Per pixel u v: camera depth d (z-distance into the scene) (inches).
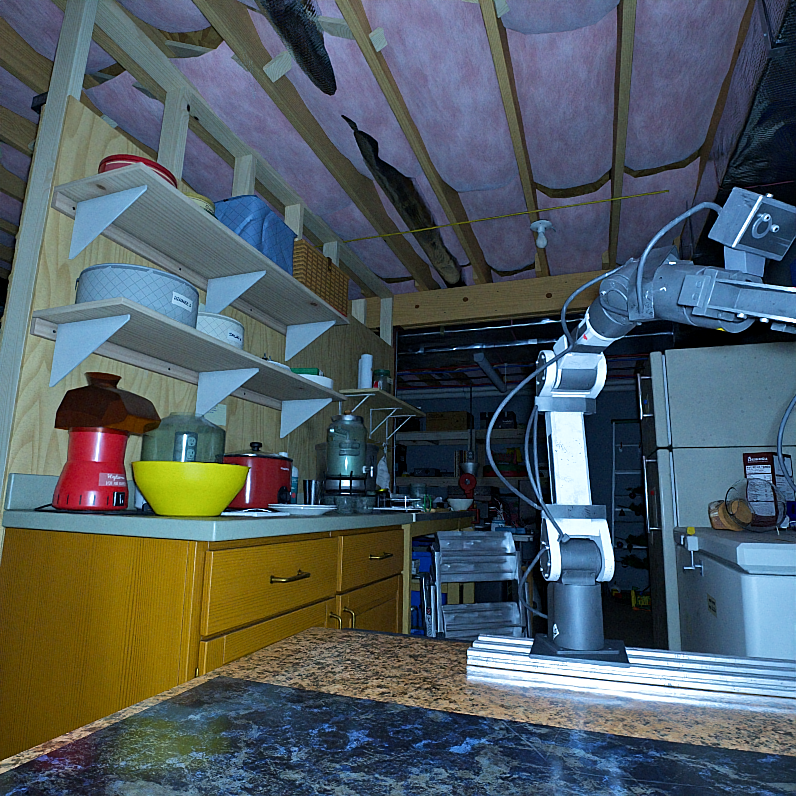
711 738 20.20
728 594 52.35
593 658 27.54
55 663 41.80
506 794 16.16
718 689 25.51
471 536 98.11
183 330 53.44
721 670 27.03
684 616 79.41
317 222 108.99
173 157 70.61
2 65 70.63
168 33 76.41
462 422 252.50
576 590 29.22
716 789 16.39
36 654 42.68
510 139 87.70
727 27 67.95
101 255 58.21
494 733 20.61
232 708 22.49
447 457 275.71
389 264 139.21
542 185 112.46
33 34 69.49
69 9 58.40
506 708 23.28
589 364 30.84
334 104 79.08
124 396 60.43
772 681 24.83
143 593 39.99
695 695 24.96
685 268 20.18
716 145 80.12
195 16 68.25
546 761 18.34
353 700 23.84
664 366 94.72
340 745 19.33
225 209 68.99
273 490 68.47
